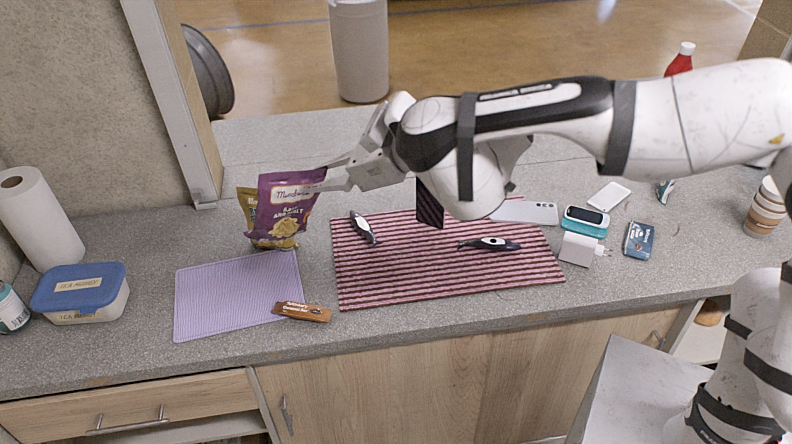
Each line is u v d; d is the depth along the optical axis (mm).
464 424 1519
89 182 1327
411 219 1350
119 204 1385
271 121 1702
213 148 1427
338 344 1103
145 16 1055
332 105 3504
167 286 1209
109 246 1306
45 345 1099
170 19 1162
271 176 884
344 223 1344
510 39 4172
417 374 1299
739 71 525
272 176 885
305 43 4188
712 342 1552
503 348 1326
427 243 1287
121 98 1195
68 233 1227
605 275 1209
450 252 1264
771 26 1422
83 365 1063
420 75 3777
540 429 1680
